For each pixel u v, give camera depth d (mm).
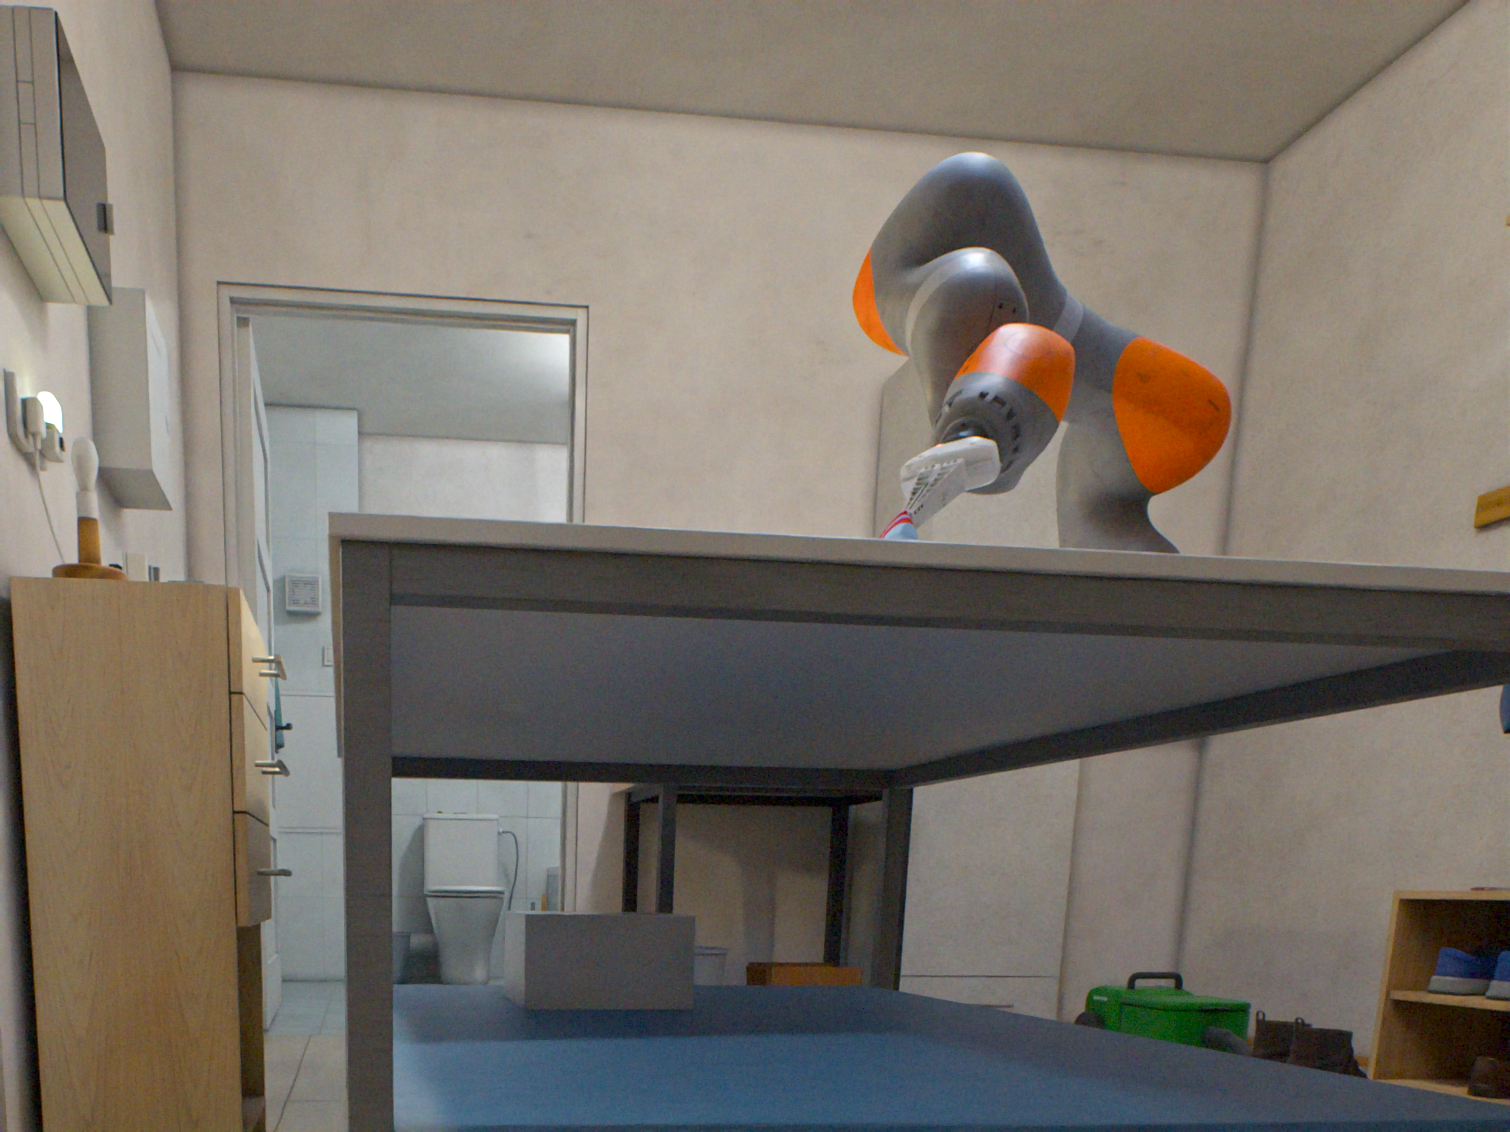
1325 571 1116
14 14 1591
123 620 1682
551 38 3132
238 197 3347
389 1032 1096
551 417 5645
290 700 5781
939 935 3526
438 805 6243
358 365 5108
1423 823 3115
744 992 2731
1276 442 3602
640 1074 1493
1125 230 3618
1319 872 3456
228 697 1716
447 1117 1197
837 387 3611
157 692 1705
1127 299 3655
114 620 1681
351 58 3217
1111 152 3573
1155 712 1909
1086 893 3989
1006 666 1541
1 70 1601
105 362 2253
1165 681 1634
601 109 3405
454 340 4864
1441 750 3061
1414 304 3126
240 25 3098
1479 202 2942
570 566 1041
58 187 1633
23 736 1696
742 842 3833
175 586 1682
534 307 3493
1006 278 1472
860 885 3810
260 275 3388
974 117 3429
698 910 3858
